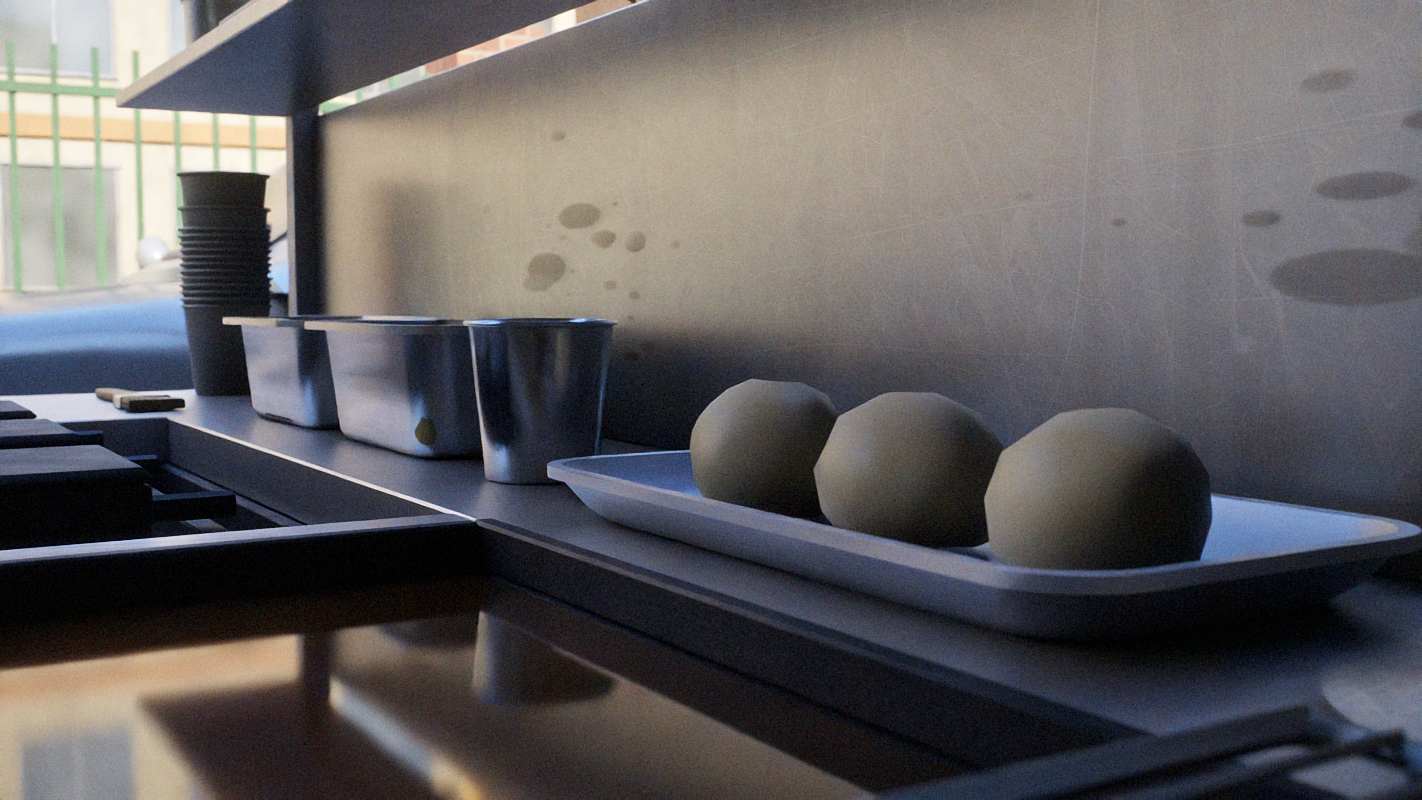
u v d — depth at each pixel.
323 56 0.938
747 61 0.679
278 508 0.745
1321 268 0.426
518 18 0.811
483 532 0.489
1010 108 0.533
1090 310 0.503
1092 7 0.497
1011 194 0.534
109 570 0.431
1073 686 0.299
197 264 1.155
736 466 0.490
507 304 0.922
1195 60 0.462
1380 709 0.270
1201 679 0.305
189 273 1.162
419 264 1.051
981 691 0.283
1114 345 0.495
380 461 0.706
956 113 0.558
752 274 0.682
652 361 0.766
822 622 0.358
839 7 0.618
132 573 0.434
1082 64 0.502
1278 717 0.199
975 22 0.547
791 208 0.653
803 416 0.492
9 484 0.508
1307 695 0.292
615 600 0.409
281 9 0.784
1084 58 0.501
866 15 0.602
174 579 0.441
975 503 0.427
